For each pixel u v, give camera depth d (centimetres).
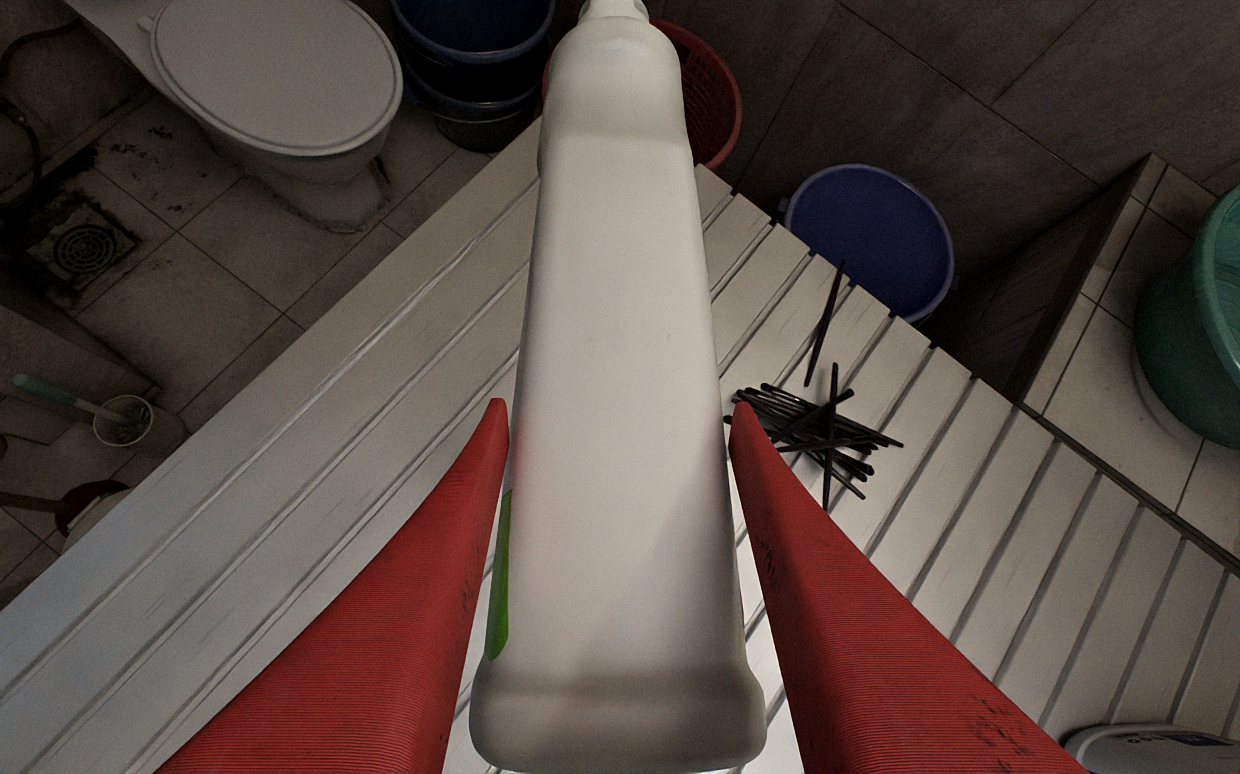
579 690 12.2
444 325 65.7
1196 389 74.9
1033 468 71.6
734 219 74.5
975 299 121.1
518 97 138.8
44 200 138.4
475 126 146.1
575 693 12.1
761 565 12.2
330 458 60.5
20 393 103.0
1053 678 65.3
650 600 13.1
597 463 14.0
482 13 148.4
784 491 12.2
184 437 128.7
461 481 12.2
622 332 15.2
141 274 137.2
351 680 8.6
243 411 60.3
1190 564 71.3
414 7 136.4
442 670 9.3
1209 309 68.4
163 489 57.5
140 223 140.2
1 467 123.1
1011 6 89.7
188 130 147.8
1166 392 79.5
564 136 18.5
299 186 132.1
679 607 13.2
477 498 11.9
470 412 63.6
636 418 14.4
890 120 114.7
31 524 121.3
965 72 100.4
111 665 53.2
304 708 8.2
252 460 60.4
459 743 55.5
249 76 105.7
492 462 13.2
